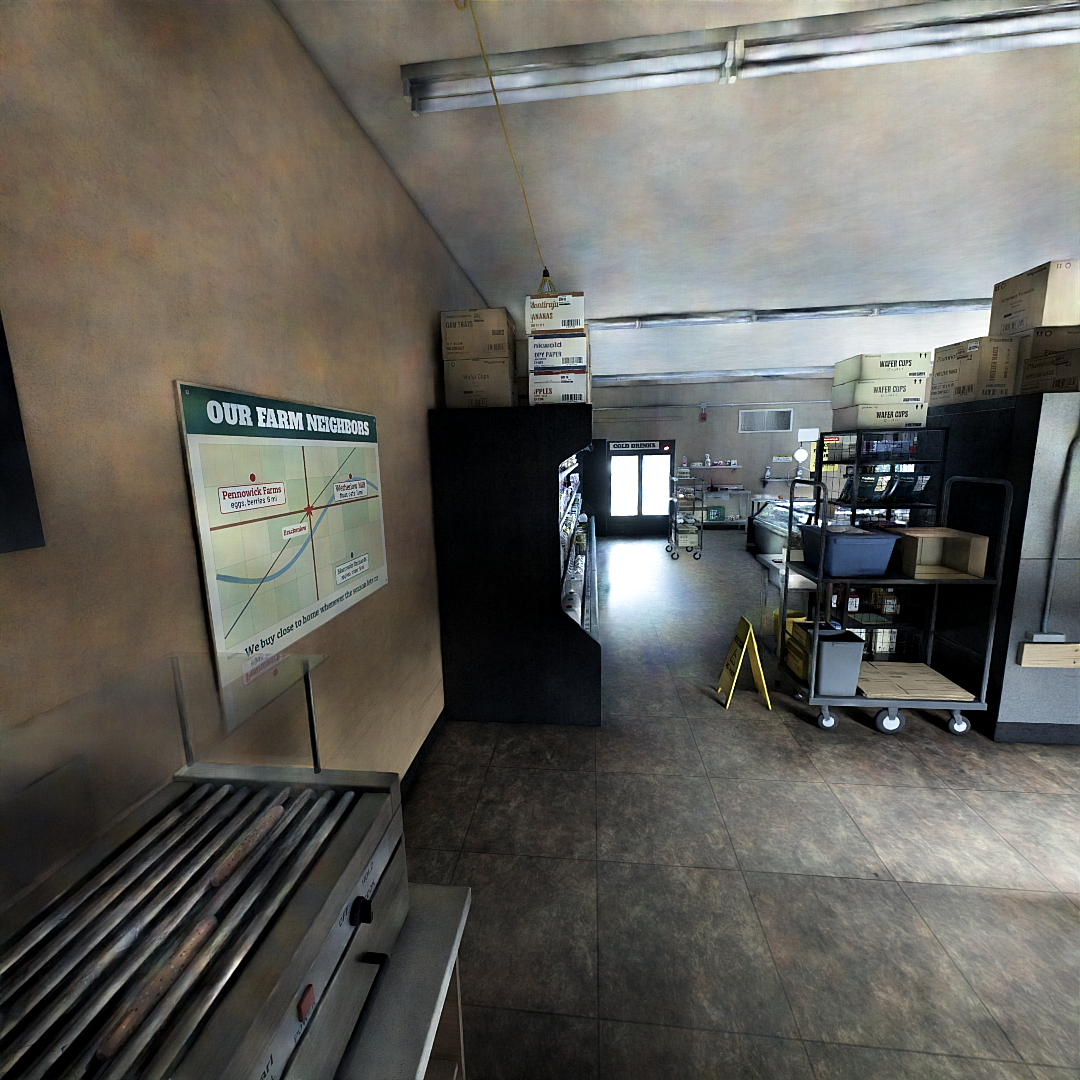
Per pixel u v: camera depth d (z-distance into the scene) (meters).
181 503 1.196
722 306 4.954
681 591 6.212
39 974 0.585
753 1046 1.461
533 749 2.959
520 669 3.186
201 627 1.255
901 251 3.662
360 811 0.827
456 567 3.119
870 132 2.265
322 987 0.648
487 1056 1.453
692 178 2.612
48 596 0.902
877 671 3.258
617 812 2.425
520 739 3.067
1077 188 2.811
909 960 1.695
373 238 2.260
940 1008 1.548
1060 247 3.659
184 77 1.211
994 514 2.908
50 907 0.668
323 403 1.831
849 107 2.095
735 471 10.715
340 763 1.939
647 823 2.348
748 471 10.685
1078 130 2.287
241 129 1.408
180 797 0.879
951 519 3.256
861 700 2.969
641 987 1.630
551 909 1.917
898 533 2.986
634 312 5.092
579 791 2.582
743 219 3.091
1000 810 2.377
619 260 3.703
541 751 2.938
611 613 5.428
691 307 4.963
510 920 1.876
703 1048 1.459
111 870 0.720
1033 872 2.030
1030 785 2.545
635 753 2.896
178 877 0.702
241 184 1.407
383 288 2.365
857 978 1.641
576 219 3.038
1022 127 2.255
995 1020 1.512
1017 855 2.115
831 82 1.949
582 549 6.810
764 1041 1.473
